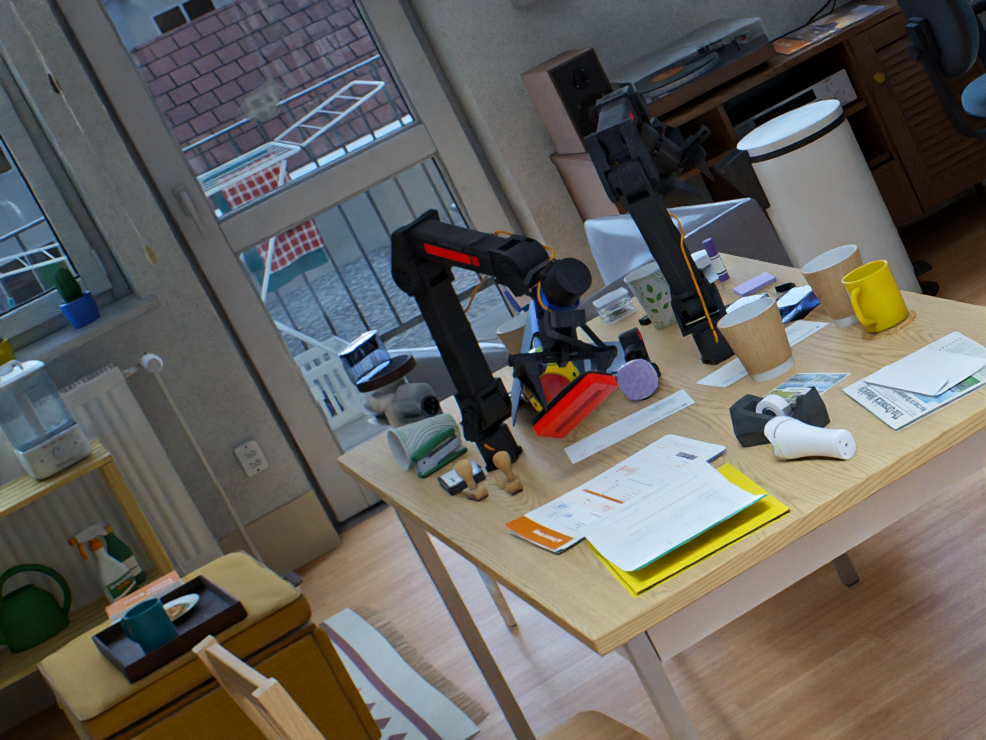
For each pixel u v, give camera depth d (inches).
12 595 244.89
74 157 252.51
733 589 129.65
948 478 134.65
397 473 169.64
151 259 252.66
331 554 265.86
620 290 198.94
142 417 253.45
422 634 228.98
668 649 128.36
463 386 158.11
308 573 262.73
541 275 147.59
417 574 246.70
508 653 214.86
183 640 193.55
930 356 143.54
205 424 261.01
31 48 249.63
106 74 258.10
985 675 171.66
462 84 271.38
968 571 190.00
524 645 215.08
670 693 128.40
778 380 153.12
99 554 242.24
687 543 131.26
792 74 286.63
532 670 208.62
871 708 174.26
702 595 126.74
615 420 159.73
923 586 190.89
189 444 260.48
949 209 294.60
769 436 137.15
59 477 238.24
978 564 190.48
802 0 286.26
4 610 242.55
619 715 191.80
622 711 192.30
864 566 199.73
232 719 194.92
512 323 179.16
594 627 125.92
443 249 152.07
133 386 257.36
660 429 153.71
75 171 252.69
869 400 141.29
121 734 191.68
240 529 261.58
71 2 255.86
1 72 256.10
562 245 276.41
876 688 177.03
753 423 141.84
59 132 251.62
